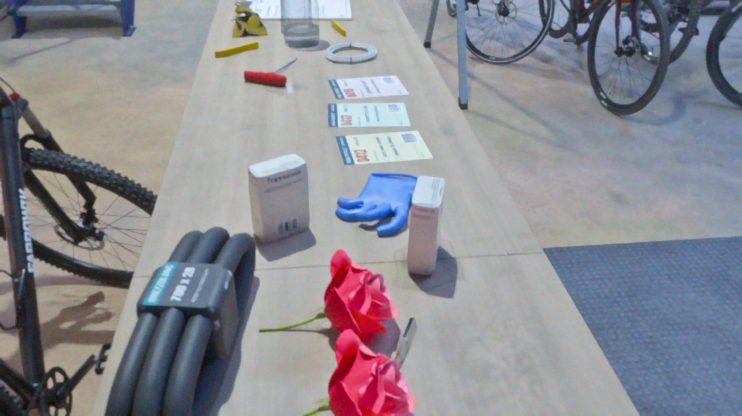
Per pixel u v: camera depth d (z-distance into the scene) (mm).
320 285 765
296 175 810
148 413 524
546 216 2748
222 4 1813
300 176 815
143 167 3050
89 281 2323
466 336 695
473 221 888
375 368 556
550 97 3878
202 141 1082
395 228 851
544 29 4133
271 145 1074
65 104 3660
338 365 567
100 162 3084
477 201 934
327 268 793
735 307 2261
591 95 3917
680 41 3492
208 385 596
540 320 719
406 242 843
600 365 663
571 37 4902
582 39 4618
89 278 2338
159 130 3394
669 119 3634
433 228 745
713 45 3722
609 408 615
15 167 1544
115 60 4290
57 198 2800
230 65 1396
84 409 1836
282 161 815
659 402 1892
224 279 635
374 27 1652
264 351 671
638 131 3491
